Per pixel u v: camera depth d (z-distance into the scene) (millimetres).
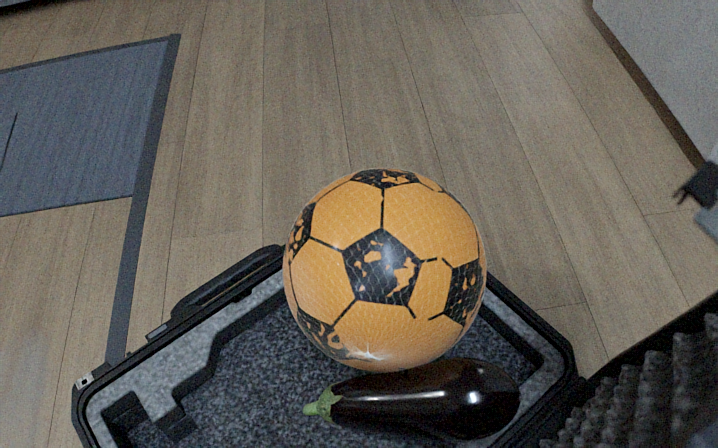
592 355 714
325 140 1003
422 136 995
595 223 851
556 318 753
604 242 827
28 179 990
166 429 619
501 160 947
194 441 653
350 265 507
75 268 856
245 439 608
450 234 527
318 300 526
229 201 925
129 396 619
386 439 600
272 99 1089
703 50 815
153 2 1398
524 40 1174
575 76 1086
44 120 1102
